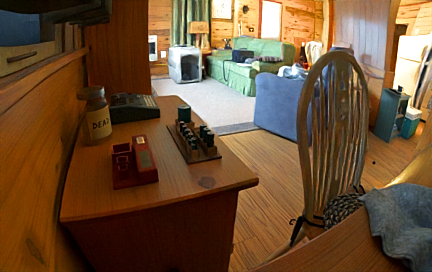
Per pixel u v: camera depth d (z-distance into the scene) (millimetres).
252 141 2139
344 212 669
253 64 3337
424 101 2843
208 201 414
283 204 1366
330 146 659
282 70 2118
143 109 634
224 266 556
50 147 371
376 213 267
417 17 2993
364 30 2113
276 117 2130
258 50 3911
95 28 728
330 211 683
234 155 483
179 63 3940
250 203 1382
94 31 732
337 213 669
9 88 147
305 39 6129
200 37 5034
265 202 1388
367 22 2012
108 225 351
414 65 2723
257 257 1015
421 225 234
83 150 485
